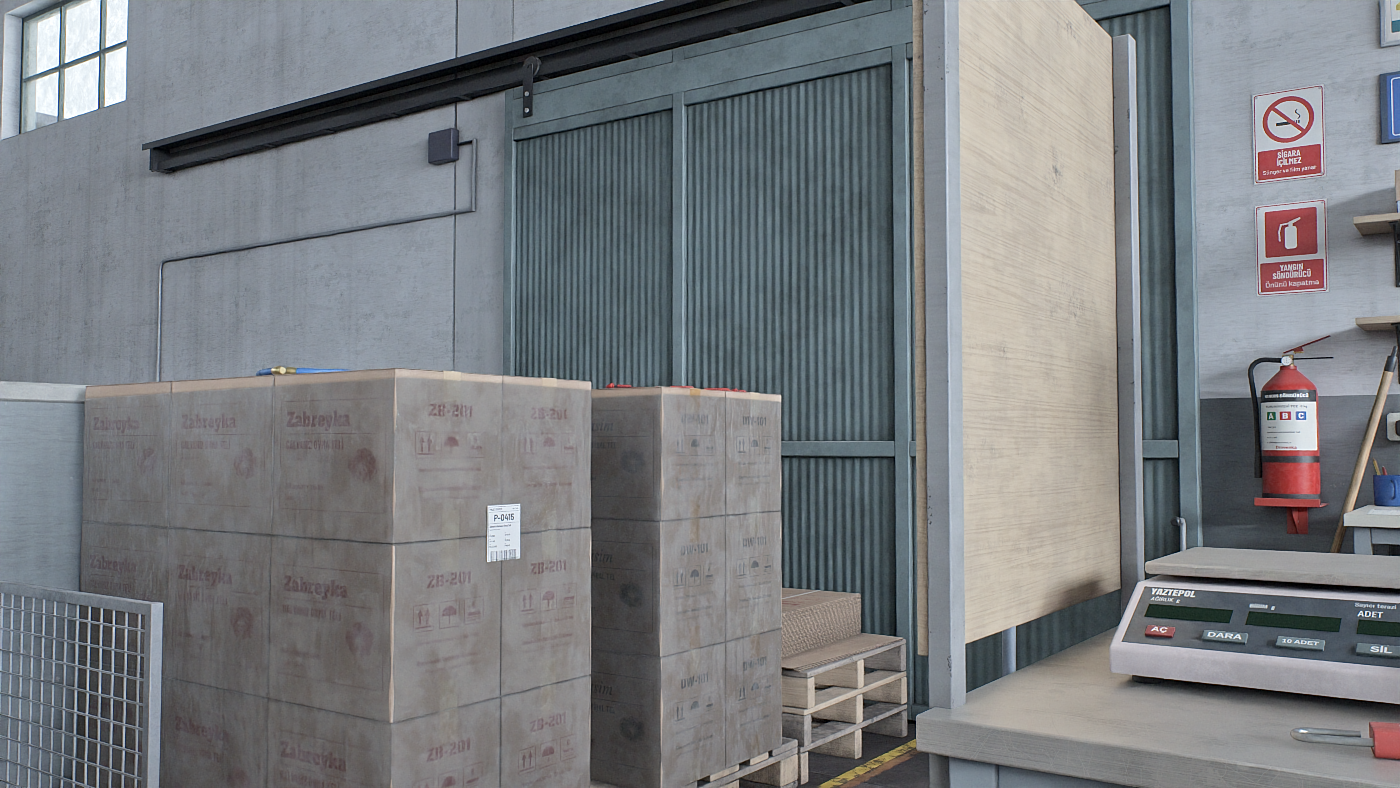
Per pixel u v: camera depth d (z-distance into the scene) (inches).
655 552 119.17
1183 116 151.81
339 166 259.68
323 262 261.69
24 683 114.92
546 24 224.76
